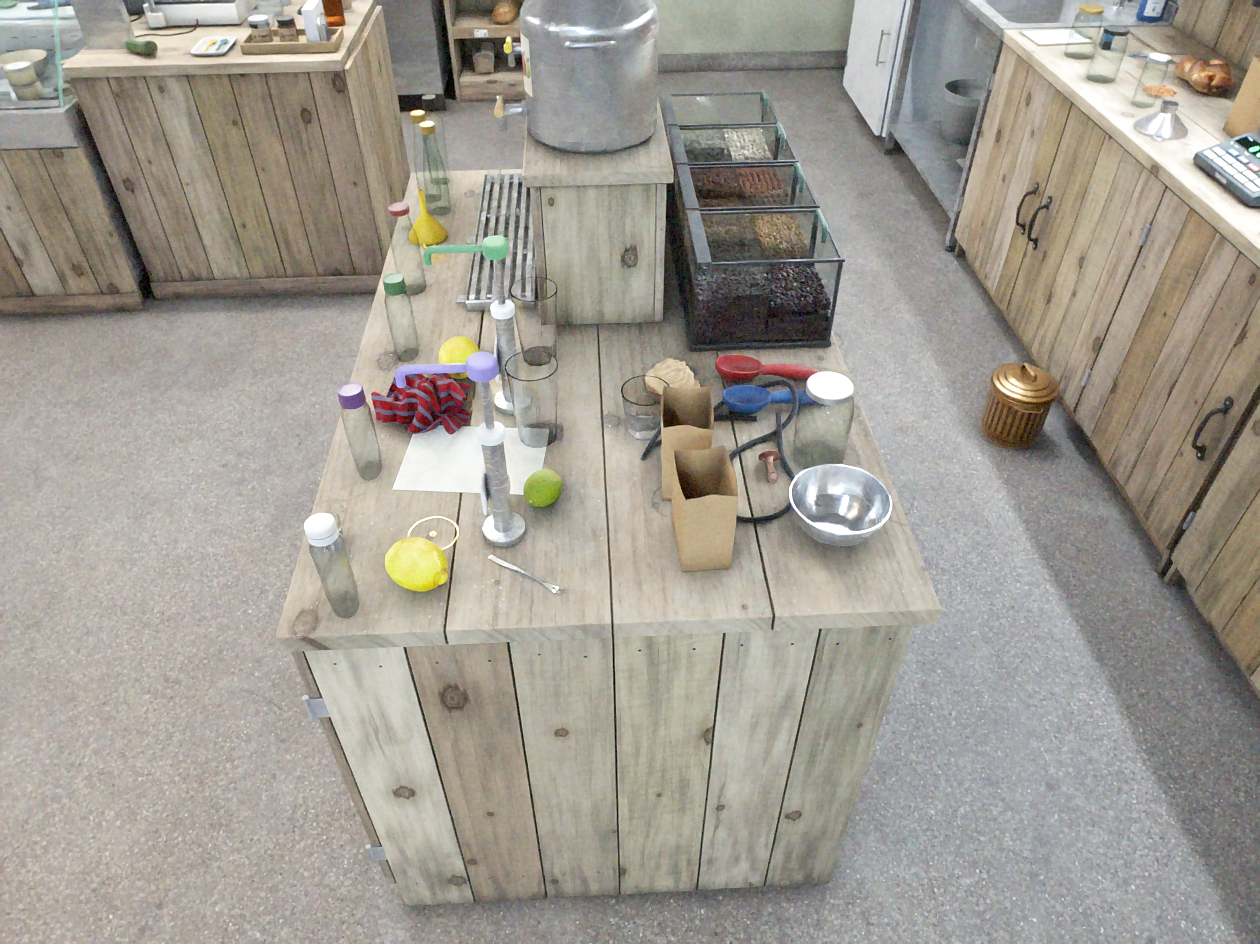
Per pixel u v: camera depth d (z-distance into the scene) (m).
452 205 2.245
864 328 3.447
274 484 2.823
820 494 1.433
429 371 1.195
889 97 4.494
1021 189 3.189
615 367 1.732
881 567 1.349
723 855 1.786
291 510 2.737
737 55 5.523
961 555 2.581
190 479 2.843
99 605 2.468
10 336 3.451
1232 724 2.169
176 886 1.901
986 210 3.474
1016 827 1.983
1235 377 2.163
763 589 1.320
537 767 1.531
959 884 1.893
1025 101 3.136
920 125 4.503
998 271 3.393
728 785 1.604
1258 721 2.174
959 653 2.329
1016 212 3.139
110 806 2.035
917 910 1.854
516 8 5.099
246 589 2.506
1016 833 1.973
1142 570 2.533
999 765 2.094
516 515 1.419
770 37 5.471
